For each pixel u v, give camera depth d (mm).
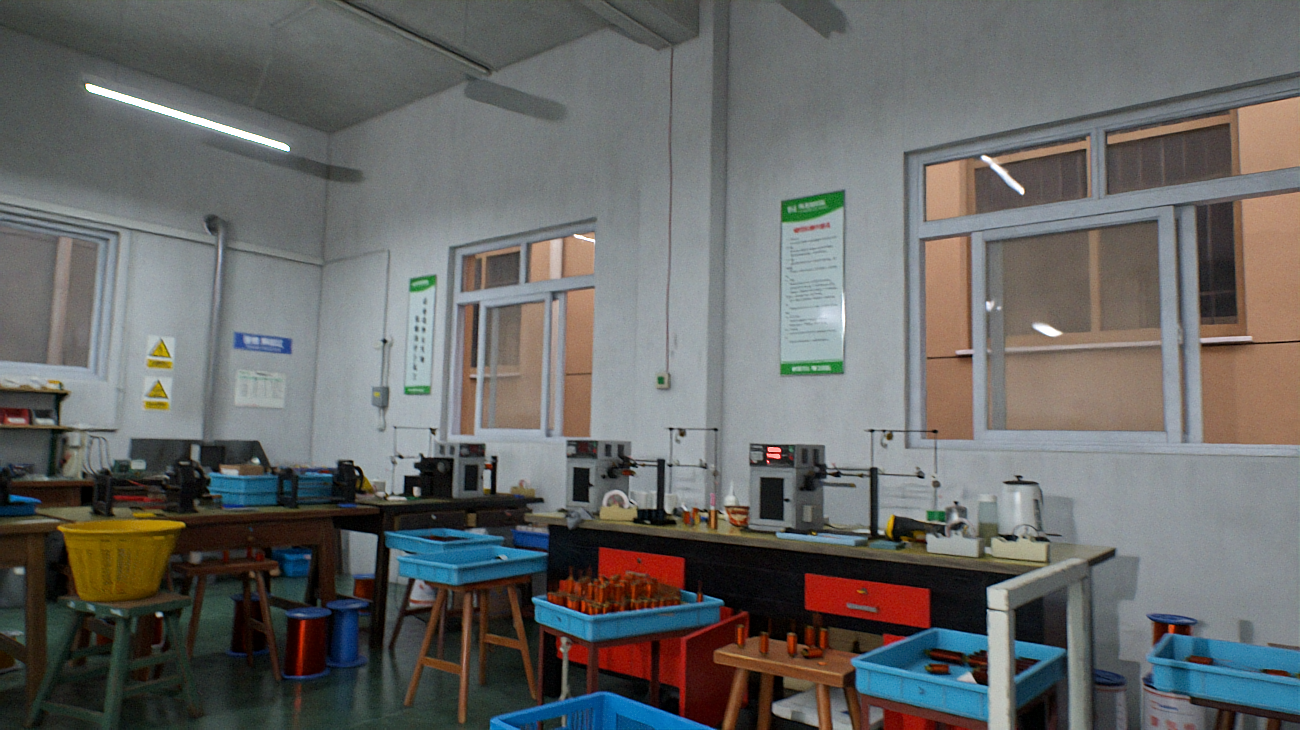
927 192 5811
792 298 4464
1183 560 3289
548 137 5764
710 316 4626
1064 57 3726
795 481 3081
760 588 3025
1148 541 3368
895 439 4054
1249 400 4582
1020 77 3837
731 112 4826
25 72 5768
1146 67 3520
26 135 5759
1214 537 3234
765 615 3003
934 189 5782
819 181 4433
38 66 5829
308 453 7275
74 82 5996
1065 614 2641
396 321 6678
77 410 5934
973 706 1930
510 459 5720
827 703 2176
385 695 3581
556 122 5728
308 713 3324
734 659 2314
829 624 2849
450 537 4529
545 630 2830
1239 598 3169
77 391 5938
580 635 2624
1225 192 3358
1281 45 3237
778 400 4471
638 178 5222
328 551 4210
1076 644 1337
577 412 7684
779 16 4679
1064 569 1252
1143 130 5151
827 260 4356
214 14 5466
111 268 6189
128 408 6188
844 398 4237
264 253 6996
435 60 6050
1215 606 3213
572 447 3887
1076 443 3615
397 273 6726
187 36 5778
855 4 4392
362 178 7164
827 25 4485
